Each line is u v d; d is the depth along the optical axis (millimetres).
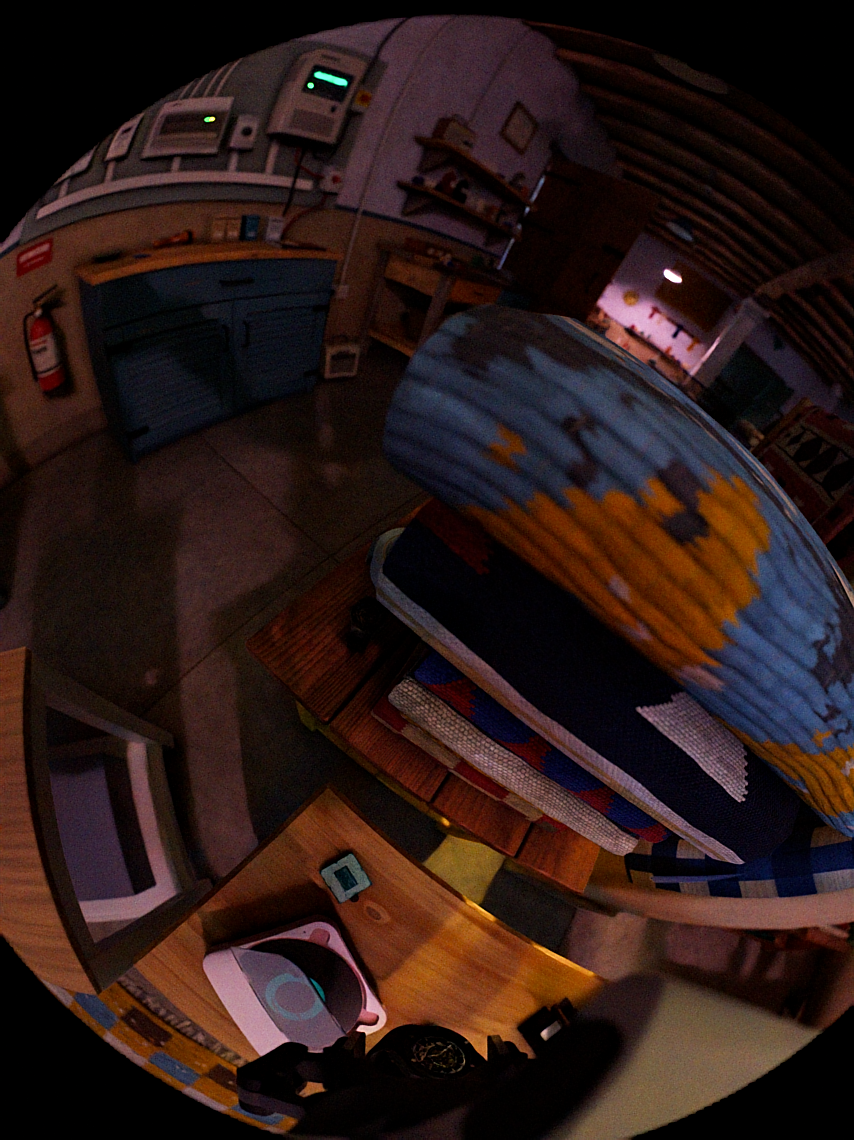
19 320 338
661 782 144
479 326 82
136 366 714
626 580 97
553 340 87
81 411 817
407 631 468
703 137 740
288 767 717
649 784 148
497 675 161
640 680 141
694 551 83
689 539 83
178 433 1077
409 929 237
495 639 151
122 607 719
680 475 81
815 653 80
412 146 943
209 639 796
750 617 84
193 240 672
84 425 866
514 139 1178
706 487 80
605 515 90
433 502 155
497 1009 201
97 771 362
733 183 1087
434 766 378
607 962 639
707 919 358
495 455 93
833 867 149
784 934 664
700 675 106
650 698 139
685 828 155
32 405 591
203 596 848
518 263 2319
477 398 86
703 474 80
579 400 82
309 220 1027
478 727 238
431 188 1167
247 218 750
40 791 163
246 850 571
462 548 150
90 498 810
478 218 1616
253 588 926
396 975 204
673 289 4328
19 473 671
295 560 1033
